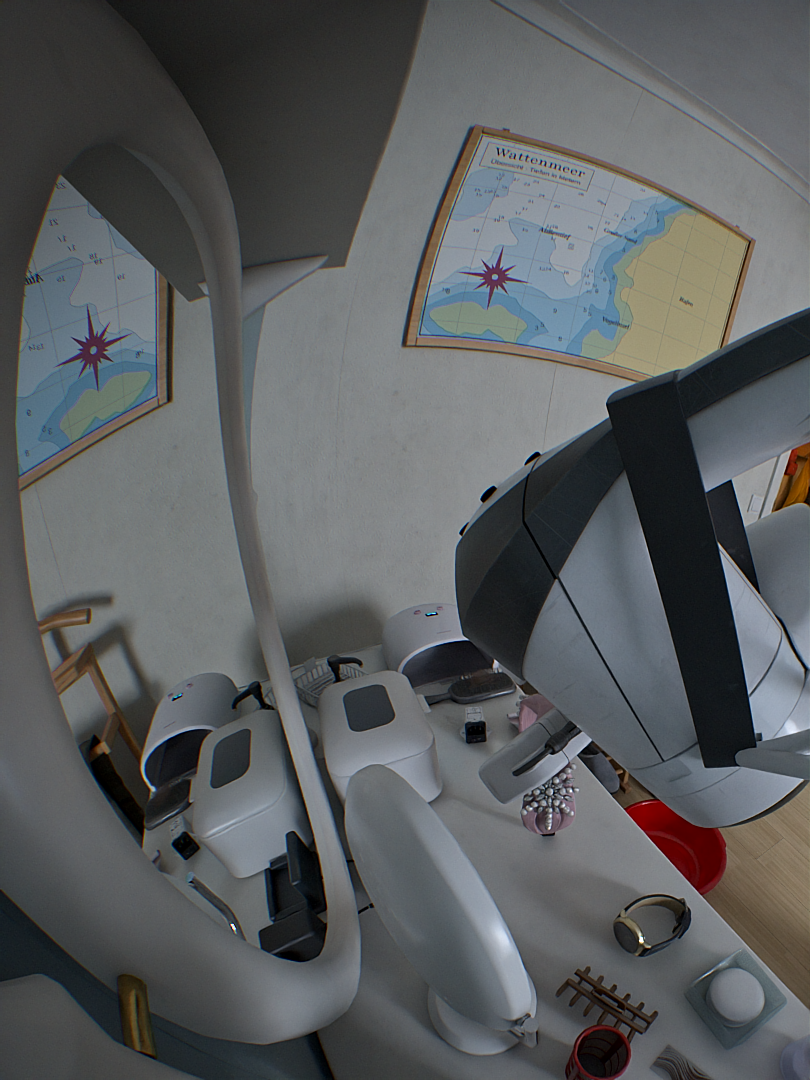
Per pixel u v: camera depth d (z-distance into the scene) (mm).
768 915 1325
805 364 70
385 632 657
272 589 703
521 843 469
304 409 505
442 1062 276
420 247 367
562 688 143
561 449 107
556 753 260
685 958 404
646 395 85
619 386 912
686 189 456
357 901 361
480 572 115
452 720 601
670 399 84
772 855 1532
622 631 125
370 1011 288
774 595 183
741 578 145
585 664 132
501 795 298
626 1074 305
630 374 883
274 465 540
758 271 780
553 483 101
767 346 69
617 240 554
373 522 784
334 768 364
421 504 834
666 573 111
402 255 361
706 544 103
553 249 516
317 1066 238
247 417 399
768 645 145
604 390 899
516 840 471
